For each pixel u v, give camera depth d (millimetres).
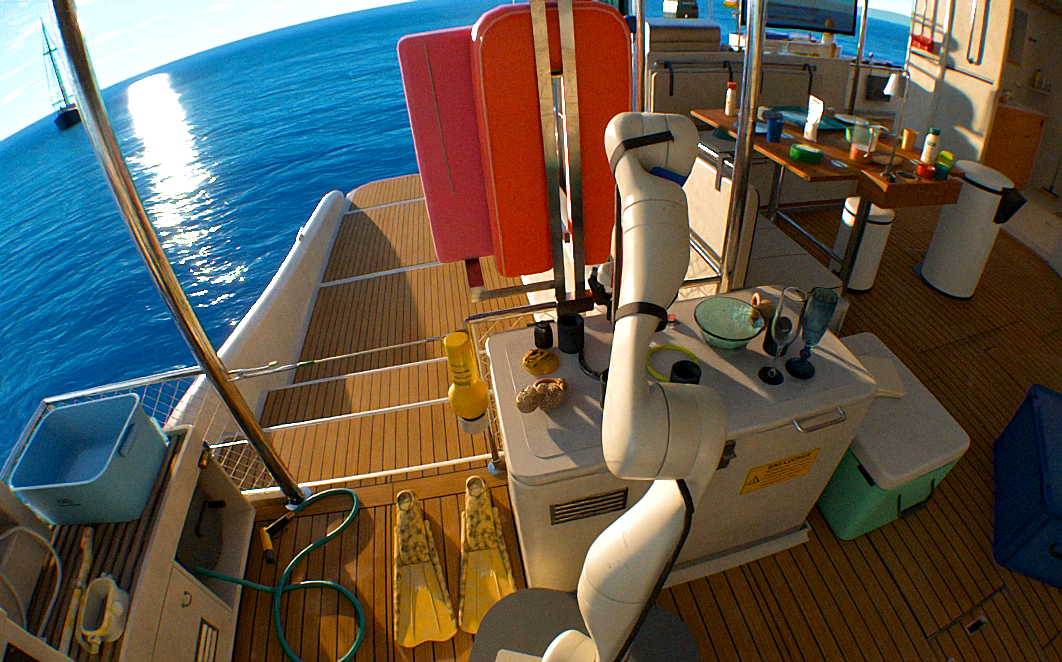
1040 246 2513
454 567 1361
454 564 1369
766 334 1042
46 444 1021
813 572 1211
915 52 3380
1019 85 2766
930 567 1130
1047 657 771
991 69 2398
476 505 1449
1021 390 1573
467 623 1215
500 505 1521
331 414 2591
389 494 1579
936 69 3214
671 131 483
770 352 1044
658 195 466
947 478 1349
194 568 1165
